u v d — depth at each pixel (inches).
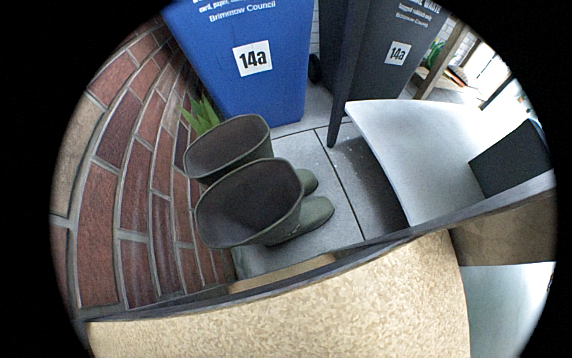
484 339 10.36
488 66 23.63
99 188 4.69
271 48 12.55
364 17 6.50
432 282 2.61
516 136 7.38
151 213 9.28
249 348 2.37
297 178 9.18
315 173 25.79
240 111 21.27
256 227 17.79
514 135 7.61
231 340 2.39
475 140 18.21
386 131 17.29
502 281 12.22
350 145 27.22
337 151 26.86
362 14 6.22
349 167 26.08
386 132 17.25
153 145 10.25
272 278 17.54
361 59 16.37
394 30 10.77
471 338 10.77
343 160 26.41
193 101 11.65
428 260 2.73
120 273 5.29
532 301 10.12
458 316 2.37
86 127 3.15
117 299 4.44
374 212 24.23
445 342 2.24
